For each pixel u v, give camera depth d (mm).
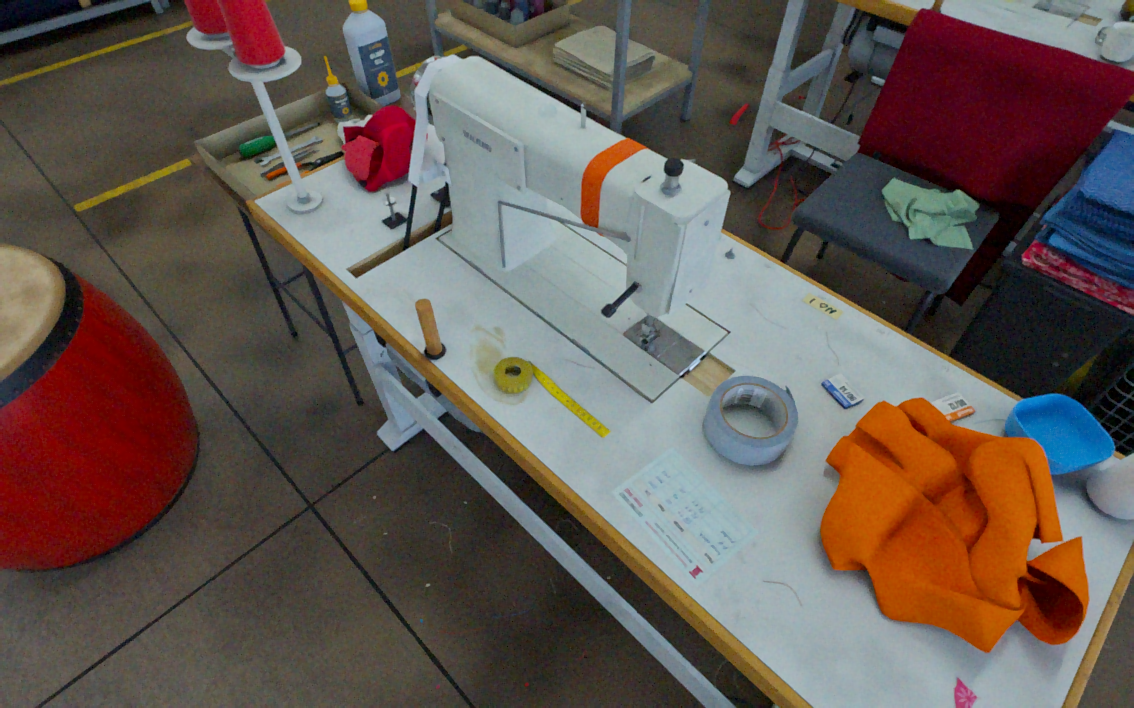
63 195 2304
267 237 2168
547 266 999
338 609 1387
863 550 663
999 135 1469
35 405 1122
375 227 1055
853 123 2664
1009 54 1379
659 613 1388
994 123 1472
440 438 1329
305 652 1331
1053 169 1454
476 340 900
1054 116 1383
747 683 1301
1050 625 632
